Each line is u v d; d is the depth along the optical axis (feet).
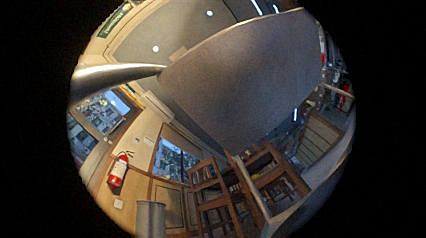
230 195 2.016
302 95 1.066
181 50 6.167
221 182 2.328
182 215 2.747
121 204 1.293
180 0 3.641
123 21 2.501
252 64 0.670
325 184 0.312
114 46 3.717
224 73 0.666
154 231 0.988
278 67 0.732
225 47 0.561
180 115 9.184
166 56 6.102
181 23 4.920
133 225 1.041
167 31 5.011
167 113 7.331
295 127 18.434
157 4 3.075
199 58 0.568
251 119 0.994
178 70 0.576
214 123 0.890
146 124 5.108
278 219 0.433
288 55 0.677
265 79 0.773
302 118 15.395
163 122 7.012
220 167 10.715
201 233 1.281
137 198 1.967
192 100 0.718
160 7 3.596
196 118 0.812
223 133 0.991
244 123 0.996
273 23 0.479
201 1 4.044
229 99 0.795
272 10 4.849
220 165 11.179
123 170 1.975
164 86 0.605
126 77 0.210
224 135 1.012
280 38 0.567
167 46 5.692
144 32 4.449
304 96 1.097
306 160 8.316
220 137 1.013
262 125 1.109
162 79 0.576
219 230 2.506
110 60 4.033
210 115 0.832
